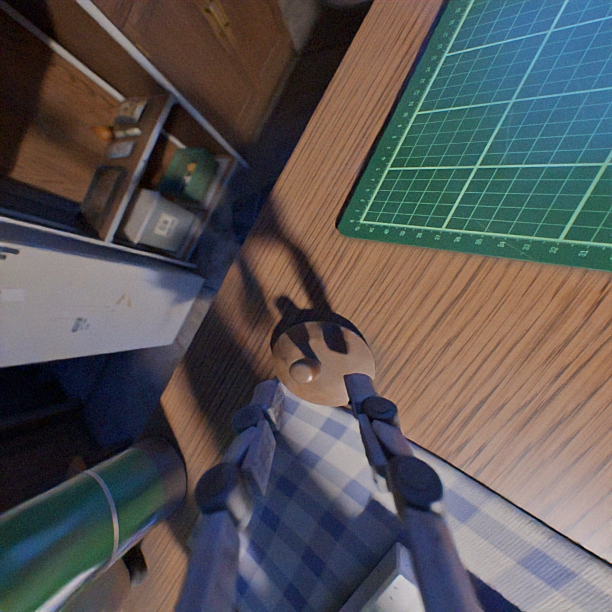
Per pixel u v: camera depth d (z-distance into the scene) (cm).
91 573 12.4
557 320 9.8
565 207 9.9
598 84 9.9
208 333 19.6
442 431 11.2
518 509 9.5
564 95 10.4
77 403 164.0
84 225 95.7
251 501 6.3
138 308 94.2
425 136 13.0
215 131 95.2
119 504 14.4
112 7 63.0
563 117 10.3
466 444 10.7
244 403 16.9
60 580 11.3
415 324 12.3
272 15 96.2
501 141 11.3
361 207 14.2
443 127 12.7
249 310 17.9
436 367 11.6
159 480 16.7
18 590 10.3
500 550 9.6
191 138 116.0
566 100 10.4
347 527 12.4
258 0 89.4
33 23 73.4
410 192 13.0
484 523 9.9
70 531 12.4
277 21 98.2
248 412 8.5
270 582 14.0
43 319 70.3
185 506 18.1
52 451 135.9
